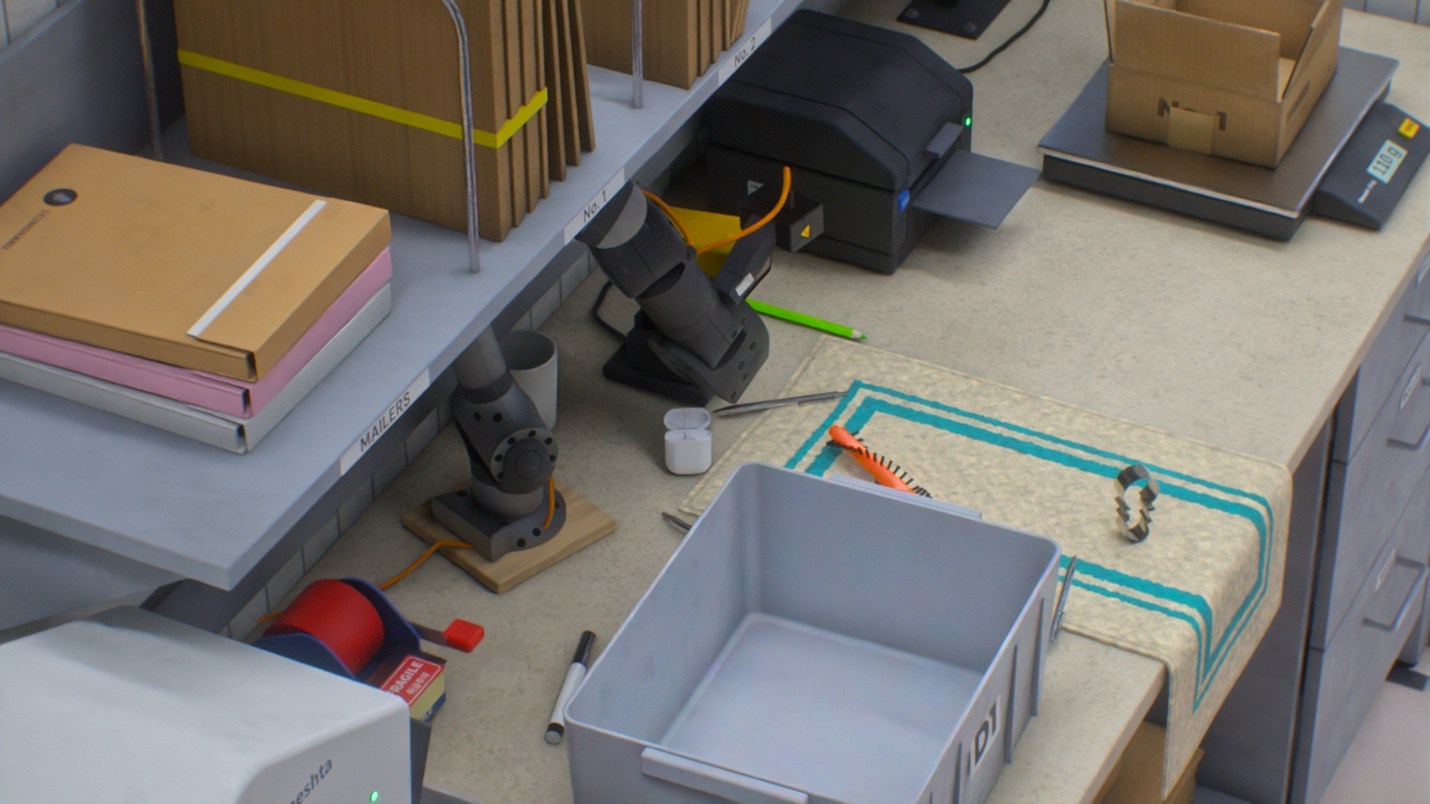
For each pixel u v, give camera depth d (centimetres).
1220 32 358.8
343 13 259.3
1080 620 315.2
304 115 266.7
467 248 264.0
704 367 325.6
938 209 357.7
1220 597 320.1
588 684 284.1
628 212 307.9
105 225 254.2
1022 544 299.5
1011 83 391.1
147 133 275.4
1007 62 394.8
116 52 268.4
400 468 333.8
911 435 337.7
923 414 340.5
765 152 358.3
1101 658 311.6
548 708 306.5
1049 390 344.2
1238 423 339.7
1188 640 314.2
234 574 234.2
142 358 244.6
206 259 250.1
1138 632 313.8
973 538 301.4
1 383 250.3
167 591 299.9
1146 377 345.9
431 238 265.1
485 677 309.8
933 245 364.9
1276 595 340.3
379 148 265.0
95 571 242.5
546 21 262.5
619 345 350.7
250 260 249.8
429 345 253.9
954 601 305.8
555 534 323.8
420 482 332.7
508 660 311.7
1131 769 394.6
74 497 239.5
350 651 298.9
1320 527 382.0
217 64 268.0
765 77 359.8
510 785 298.5
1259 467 333.3
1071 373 346.5
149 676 239.0
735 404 342.5
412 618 316.4
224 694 238.4
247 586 301.5
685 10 278.1
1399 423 393.7
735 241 332.6
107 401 246.8
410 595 319.1
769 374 346.6
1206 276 360.1
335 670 296.6
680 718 304.4
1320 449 372.0
